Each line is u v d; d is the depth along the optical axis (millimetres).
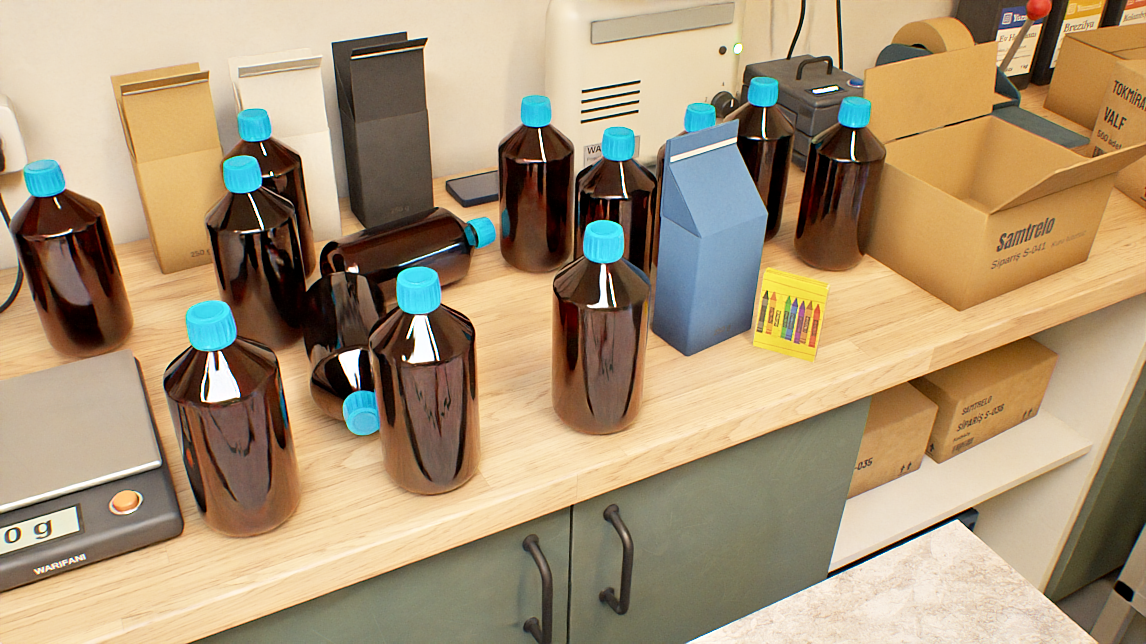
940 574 1005
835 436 1146
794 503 1180
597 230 870
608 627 1127
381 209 1293
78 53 1119
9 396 926
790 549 1232
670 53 1310
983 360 1559
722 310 1072
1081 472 1632
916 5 1710
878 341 1109
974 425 1537
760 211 1034
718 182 1019
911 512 1457
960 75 1274
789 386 1037
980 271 1140
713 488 1082
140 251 1241
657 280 1073
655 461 967
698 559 1143
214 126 1132
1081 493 1648
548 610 980
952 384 1505
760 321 1076
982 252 1121
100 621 767
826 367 1066
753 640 934
